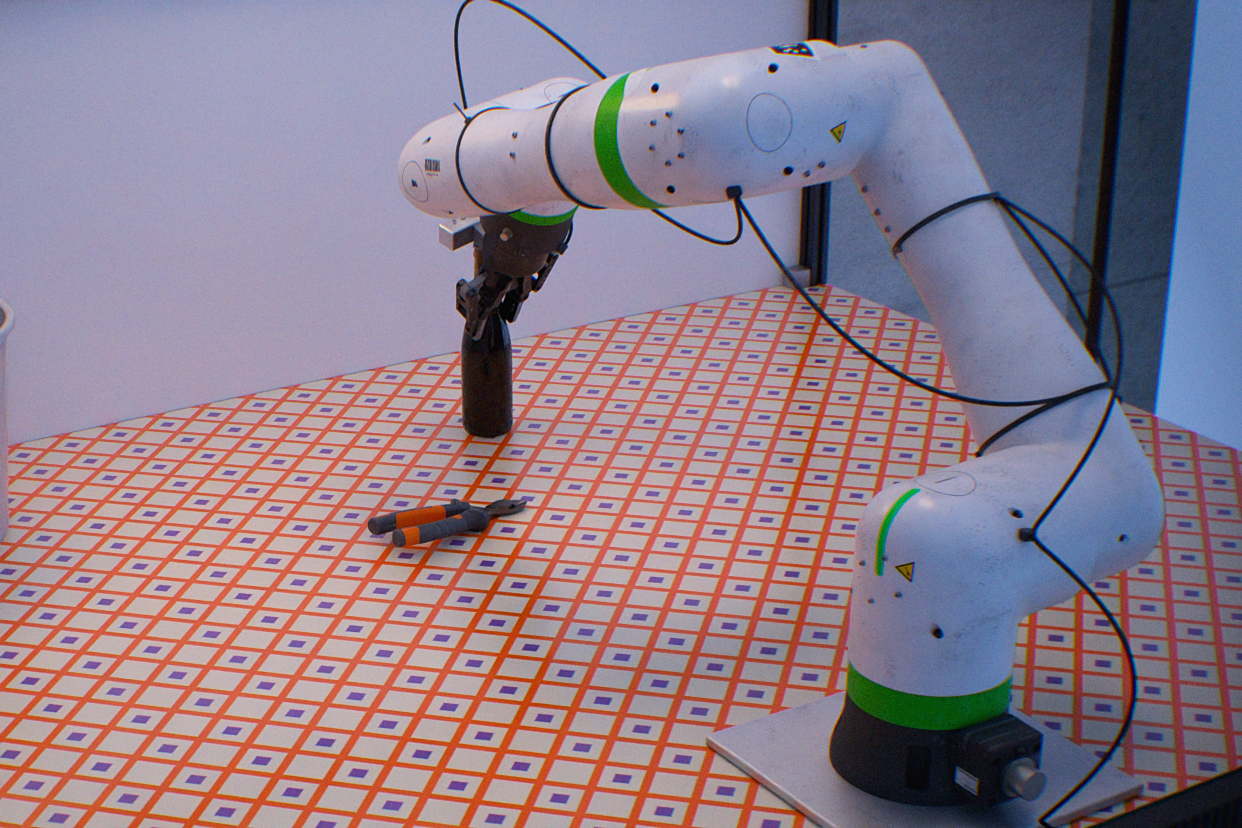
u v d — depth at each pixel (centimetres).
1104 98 341.6
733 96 173.1
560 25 270.1
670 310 293.4
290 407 263.3
